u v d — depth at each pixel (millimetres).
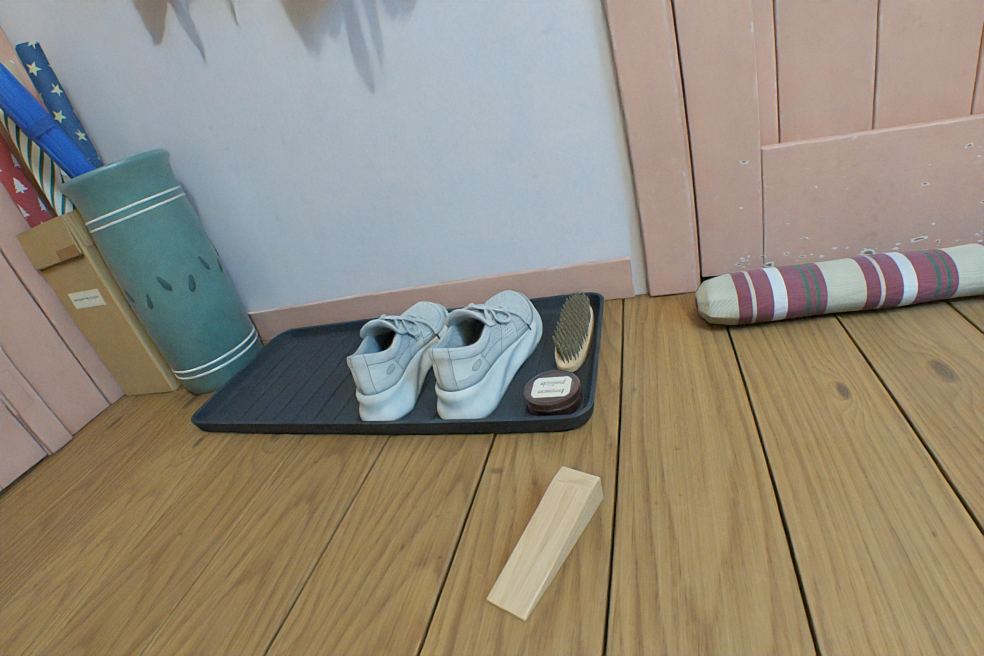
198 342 844
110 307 861
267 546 505
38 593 514
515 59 644
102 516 626
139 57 774
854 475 388
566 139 688
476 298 864
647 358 633
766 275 598
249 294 1017
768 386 520
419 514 498
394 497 530
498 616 374
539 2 596
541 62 638
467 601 394
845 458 406
